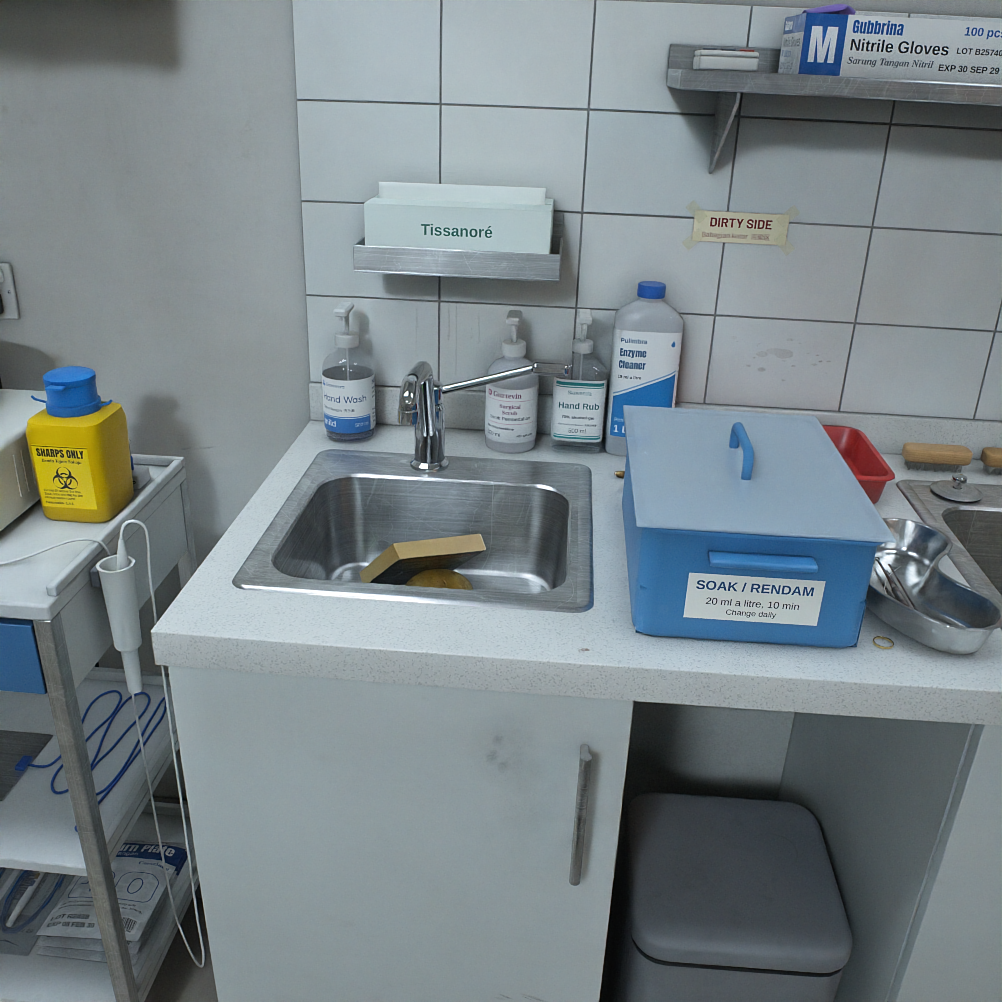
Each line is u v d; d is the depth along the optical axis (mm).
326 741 992
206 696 981
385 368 1438
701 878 1216
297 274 1400
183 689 979
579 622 968
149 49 1285
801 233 1308
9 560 1154
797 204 1292
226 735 1000
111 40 1284
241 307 1428
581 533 1144
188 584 1012
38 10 1275
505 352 1338
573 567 1068
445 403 1446
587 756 925
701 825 1303
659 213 1313
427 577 1190
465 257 1225
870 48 1066
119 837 1301
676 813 1323
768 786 1696
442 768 994
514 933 1088
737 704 908
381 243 1232
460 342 1412
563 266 1354
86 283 1431
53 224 1397
